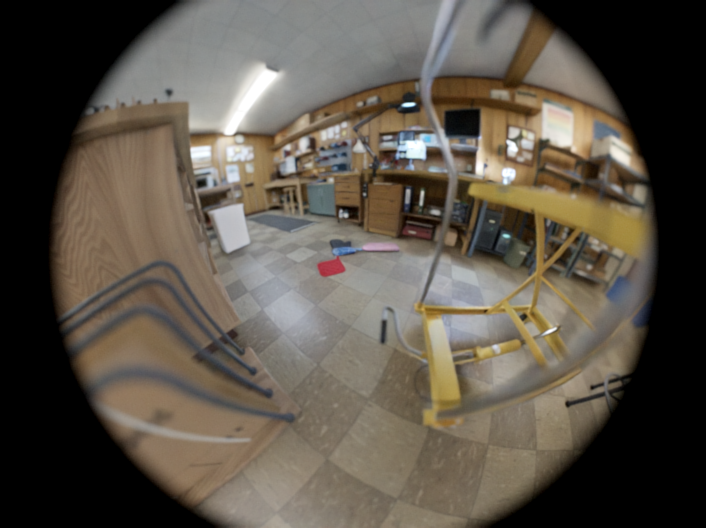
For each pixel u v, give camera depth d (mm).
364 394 343
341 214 2099
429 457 134
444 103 1064
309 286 858
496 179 1155
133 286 77
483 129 981
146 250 156
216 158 2043
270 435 176
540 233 248
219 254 1244
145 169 109
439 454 134
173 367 64
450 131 947
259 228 2079
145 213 140
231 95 966
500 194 201
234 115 1423
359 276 956
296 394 328
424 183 1575
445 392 250
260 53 503
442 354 360
